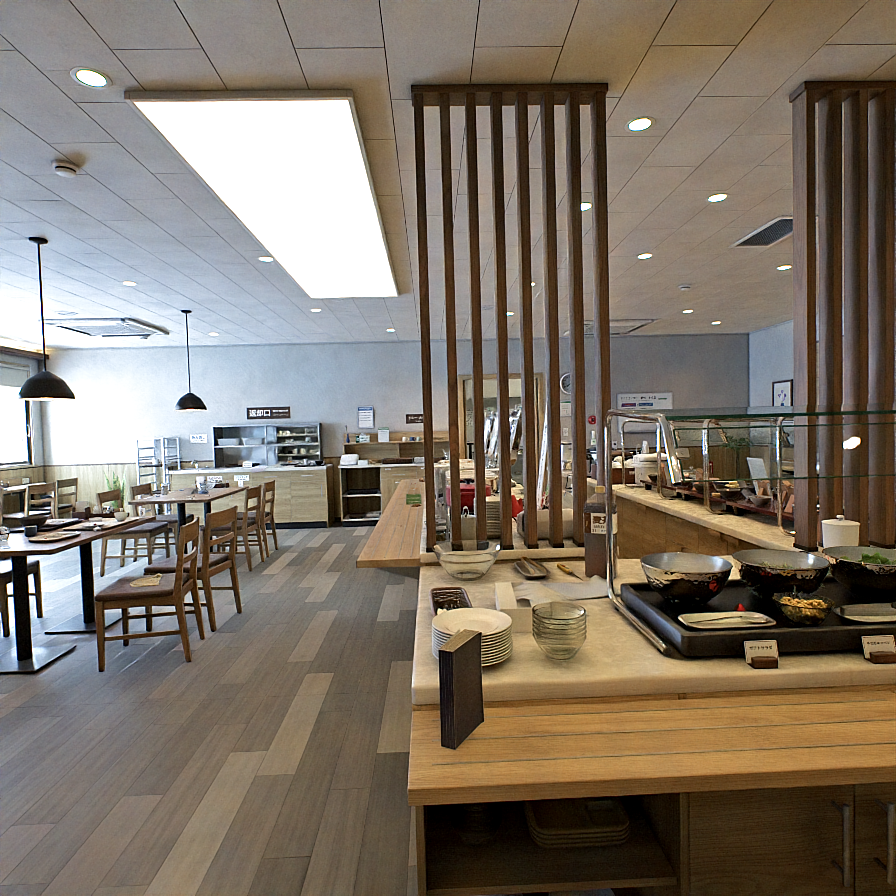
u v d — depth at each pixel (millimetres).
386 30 1811
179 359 8082
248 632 3772
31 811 2019
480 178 2909
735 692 1176
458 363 8216
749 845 1189
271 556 6070
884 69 2088
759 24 1832
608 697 1168
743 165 2845
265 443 8347
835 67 2068
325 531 7492
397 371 8191
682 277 5028
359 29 1803
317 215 3284
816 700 1151
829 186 2189
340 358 8157
